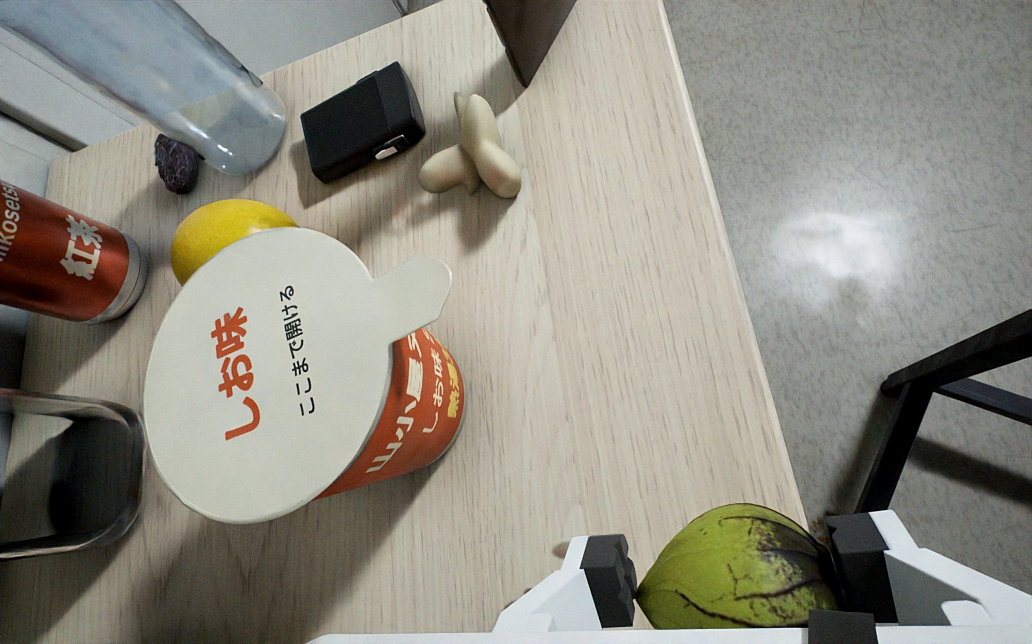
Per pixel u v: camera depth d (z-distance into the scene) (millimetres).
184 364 186
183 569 291
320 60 352
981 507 753
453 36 320
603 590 136
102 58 494
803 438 843
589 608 136
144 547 303
